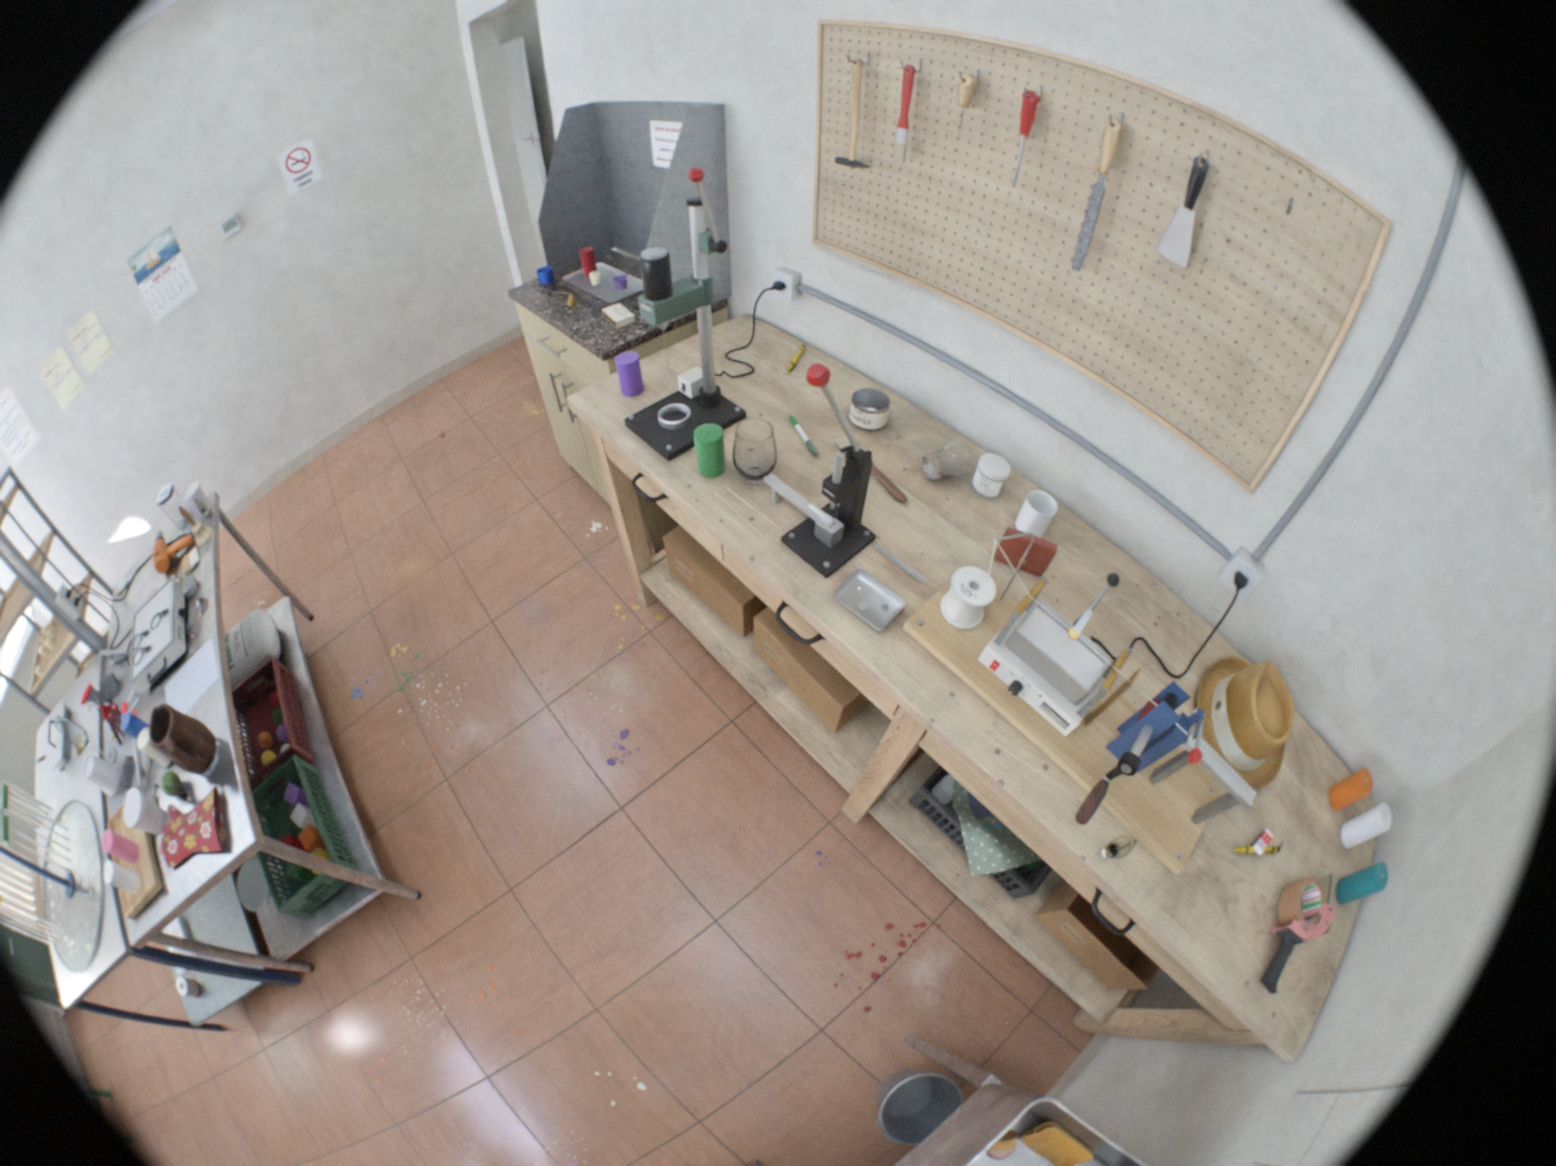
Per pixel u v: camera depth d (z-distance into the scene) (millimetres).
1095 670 771
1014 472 1172
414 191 2209
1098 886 687
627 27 1113
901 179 936
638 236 1788
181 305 1580
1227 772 598
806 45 850
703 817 1617
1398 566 491
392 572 2198
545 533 2293
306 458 2699
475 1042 1161
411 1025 1162
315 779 1400
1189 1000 858
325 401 2606
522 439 2672
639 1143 1007
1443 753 431
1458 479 326
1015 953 1306
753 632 1763
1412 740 513
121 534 1850
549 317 1610
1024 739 817
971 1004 1230
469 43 1697
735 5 864
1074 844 708
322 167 1740
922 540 1060
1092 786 742
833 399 762
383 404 2909
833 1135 1020
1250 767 715
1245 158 412
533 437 2675
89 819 689
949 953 1333
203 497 1343
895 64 747
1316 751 717
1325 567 641
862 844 1551
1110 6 398
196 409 1964
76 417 1308
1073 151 638
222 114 1112
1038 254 826
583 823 1603
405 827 1560
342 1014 1135
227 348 1940
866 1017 1240
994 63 617
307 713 1581
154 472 1902
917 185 919
